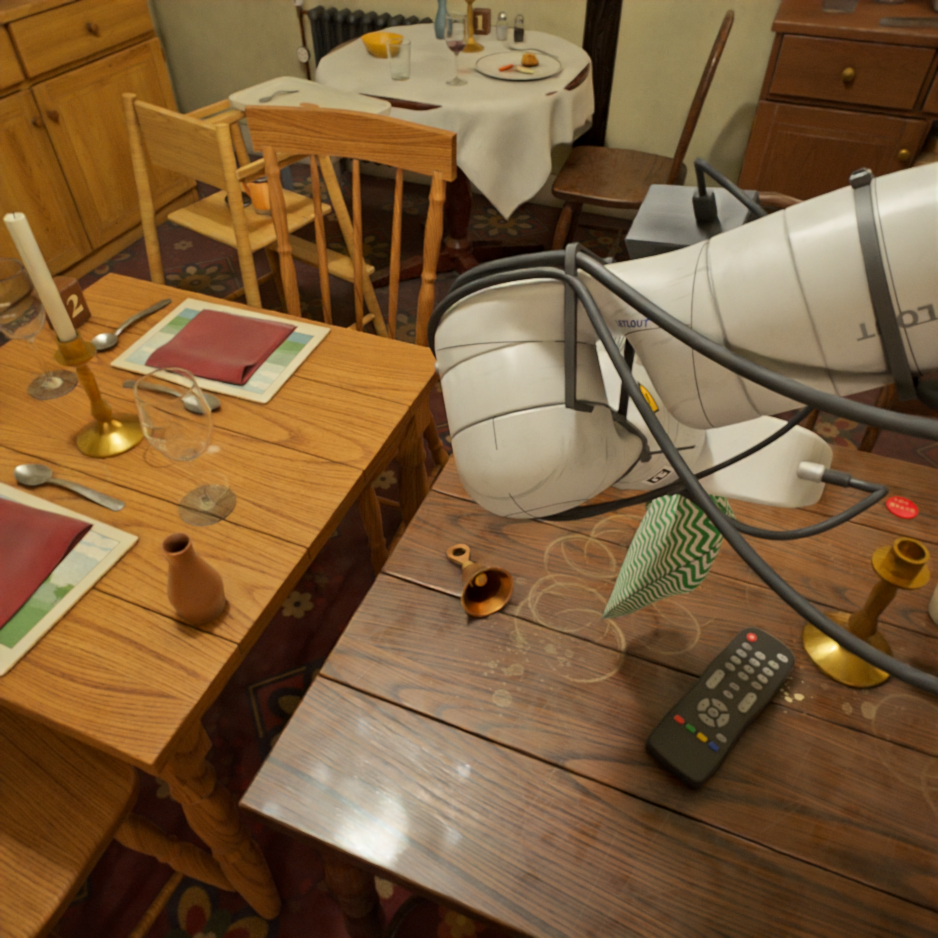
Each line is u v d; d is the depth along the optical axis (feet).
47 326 4.234
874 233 0.738
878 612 2.495
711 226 1.412
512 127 6.991
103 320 4.276
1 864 3.062
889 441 7.103
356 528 6.333
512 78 7.184
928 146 7.459
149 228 6.516
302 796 2.341
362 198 10.928
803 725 2.504
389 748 2.451
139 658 2.696
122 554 3.021
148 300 4.428
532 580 2.941
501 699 2.576
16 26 7.644
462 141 6.998
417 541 3.086
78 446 3.478
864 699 2.571
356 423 3.623
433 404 7.518
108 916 4.243
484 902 2.125
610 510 1.495
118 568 2.990
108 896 4.316
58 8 8.018
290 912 4.254
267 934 4.176
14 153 7.983
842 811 2.302
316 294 9.025
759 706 2.459
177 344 3.996
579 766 2.406
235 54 11.075
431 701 2.571
